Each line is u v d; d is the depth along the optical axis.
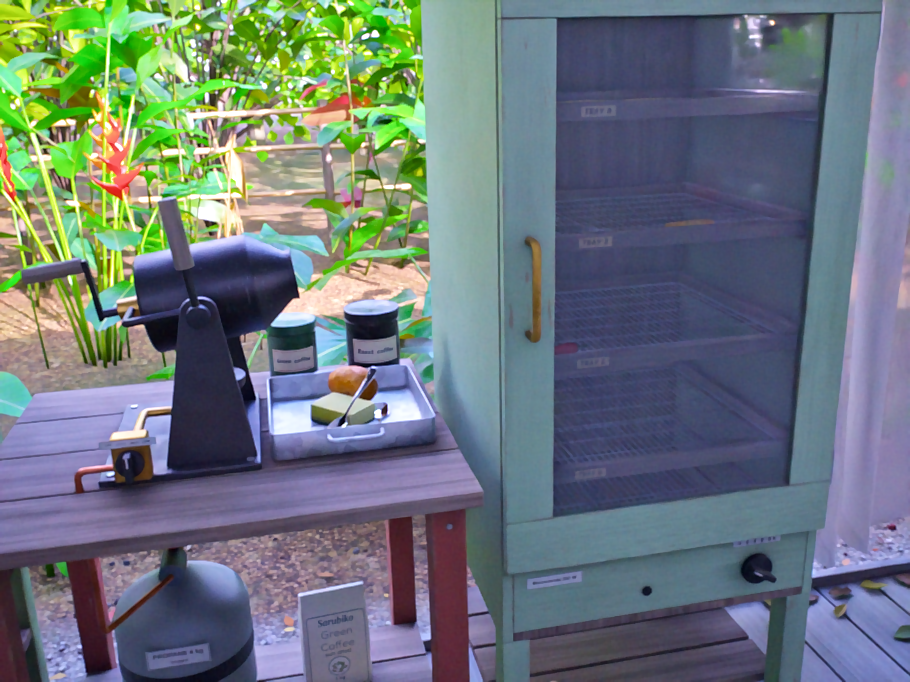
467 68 1.261
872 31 1.193
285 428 1.412
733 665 1.594
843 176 1.246
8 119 3.875
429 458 1.300
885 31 1.900
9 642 1.135
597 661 1.614
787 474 1.381
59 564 2.576
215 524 1.127
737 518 1.375
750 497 1.369
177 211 1.153
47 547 1.084
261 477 1.253
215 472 1.261
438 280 1.622
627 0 1.108
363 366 1.618
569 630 1.391
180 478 1.252
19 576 1.629
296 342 1.573
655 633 1.688
